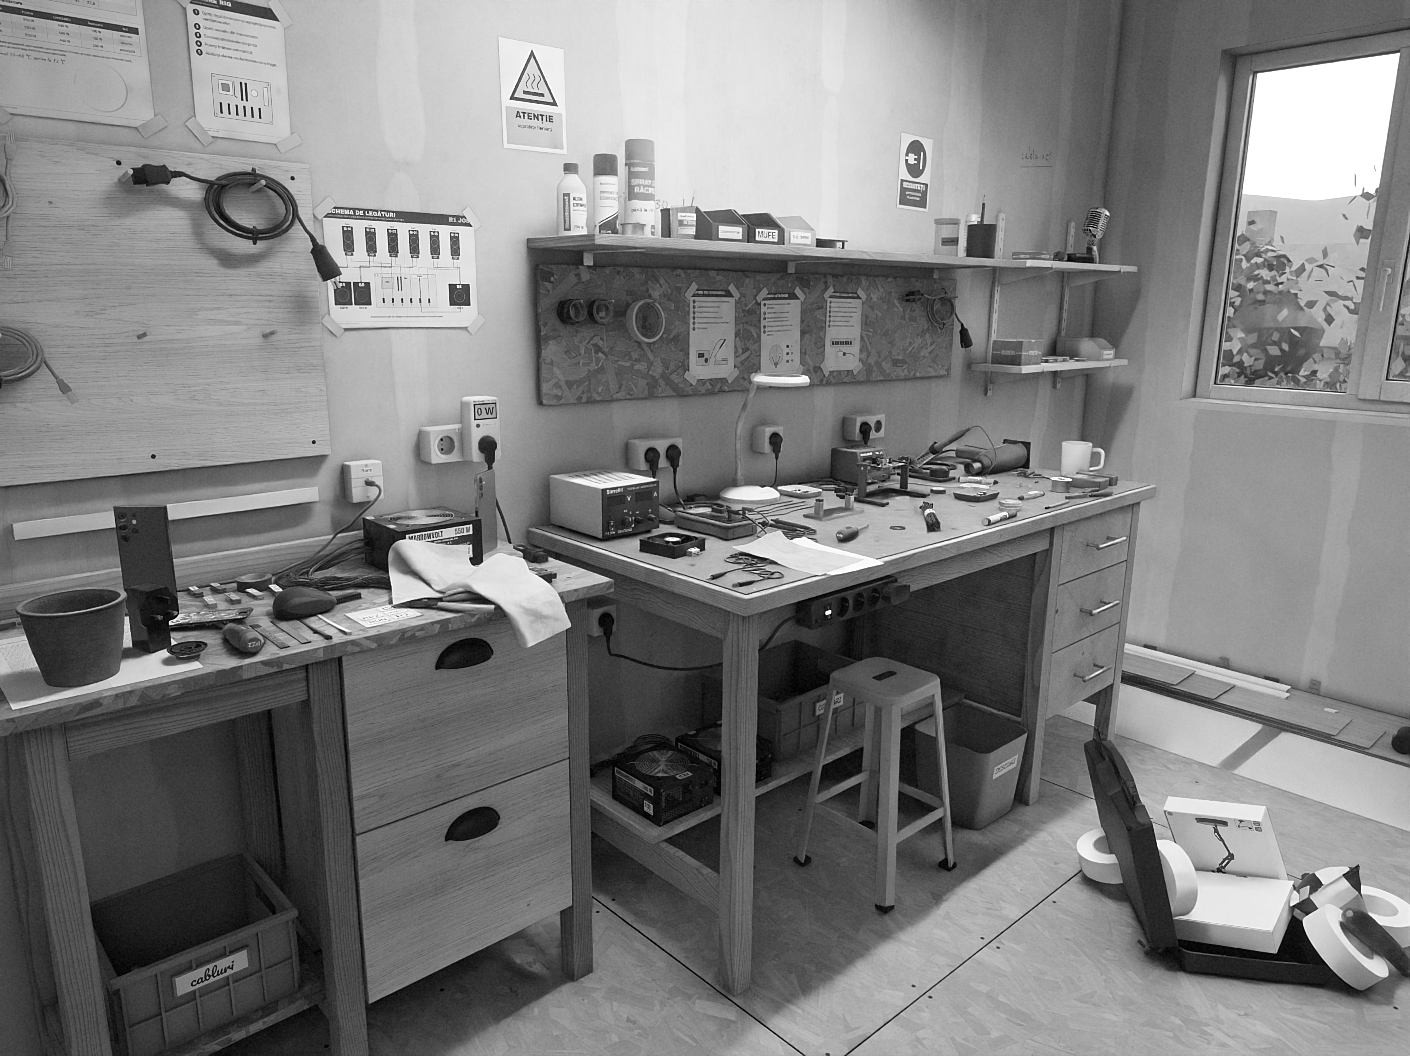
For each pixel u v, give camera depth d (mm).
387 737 1513
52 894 1237
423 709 1547
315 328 1724
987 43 2931
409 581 1644
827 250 2258
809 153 2502
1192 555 3523
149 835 1697
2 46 1378
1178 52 3316
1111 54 3428
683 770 2055
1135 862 1888
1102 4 3331
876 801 2571
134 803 1671
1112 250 3576
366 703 1479
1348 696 3219
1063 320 3493
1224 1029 1775
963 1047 1726
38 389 1465
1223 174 3381
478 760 1635
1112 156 3527
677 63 2174
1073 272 3448
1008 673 2594
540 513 2133
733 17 2259
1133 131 3461
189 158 1547
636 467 2250
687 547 1882
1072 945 2003
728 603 1664
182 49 1528
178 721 1309
